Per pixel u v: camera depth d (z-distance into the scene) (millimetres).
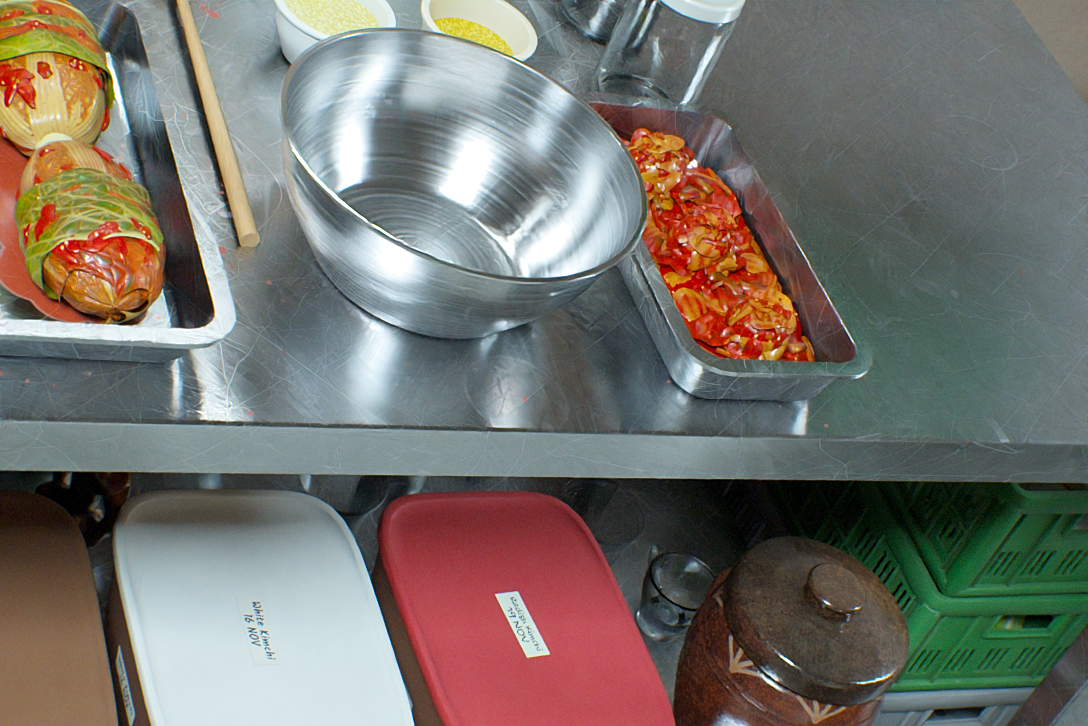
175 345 1285
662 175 1606
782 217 1607
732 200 1644
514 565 2050
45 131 1383
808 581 2039
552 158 1537
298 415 1337
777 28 1923
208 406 1314
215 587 1896
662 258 1564
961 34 2047
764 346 1505
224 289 1335
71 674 1771
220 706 1803
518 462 1424
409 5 1729
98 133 1410
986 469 1607
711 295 1552
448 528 2055
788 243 1596
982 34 2063
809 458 1525
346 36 1472
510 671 1950
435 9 1670
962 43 2034
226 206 1460
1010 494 2173
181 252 1375
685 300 1536
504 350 1455
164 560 1897
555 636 2002
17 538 1855
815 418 1526
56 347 1281
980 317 1699
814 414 1529
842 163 1794
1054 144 1954
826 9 1984
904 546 2319
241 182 1465
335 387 1367
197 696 1802
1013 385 1646
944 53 2005
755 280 1588
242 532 1955
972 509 2234
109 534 2063
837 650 2015
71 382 1286
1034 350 1693
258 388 1341
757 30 1907
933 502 2296
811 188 1747
